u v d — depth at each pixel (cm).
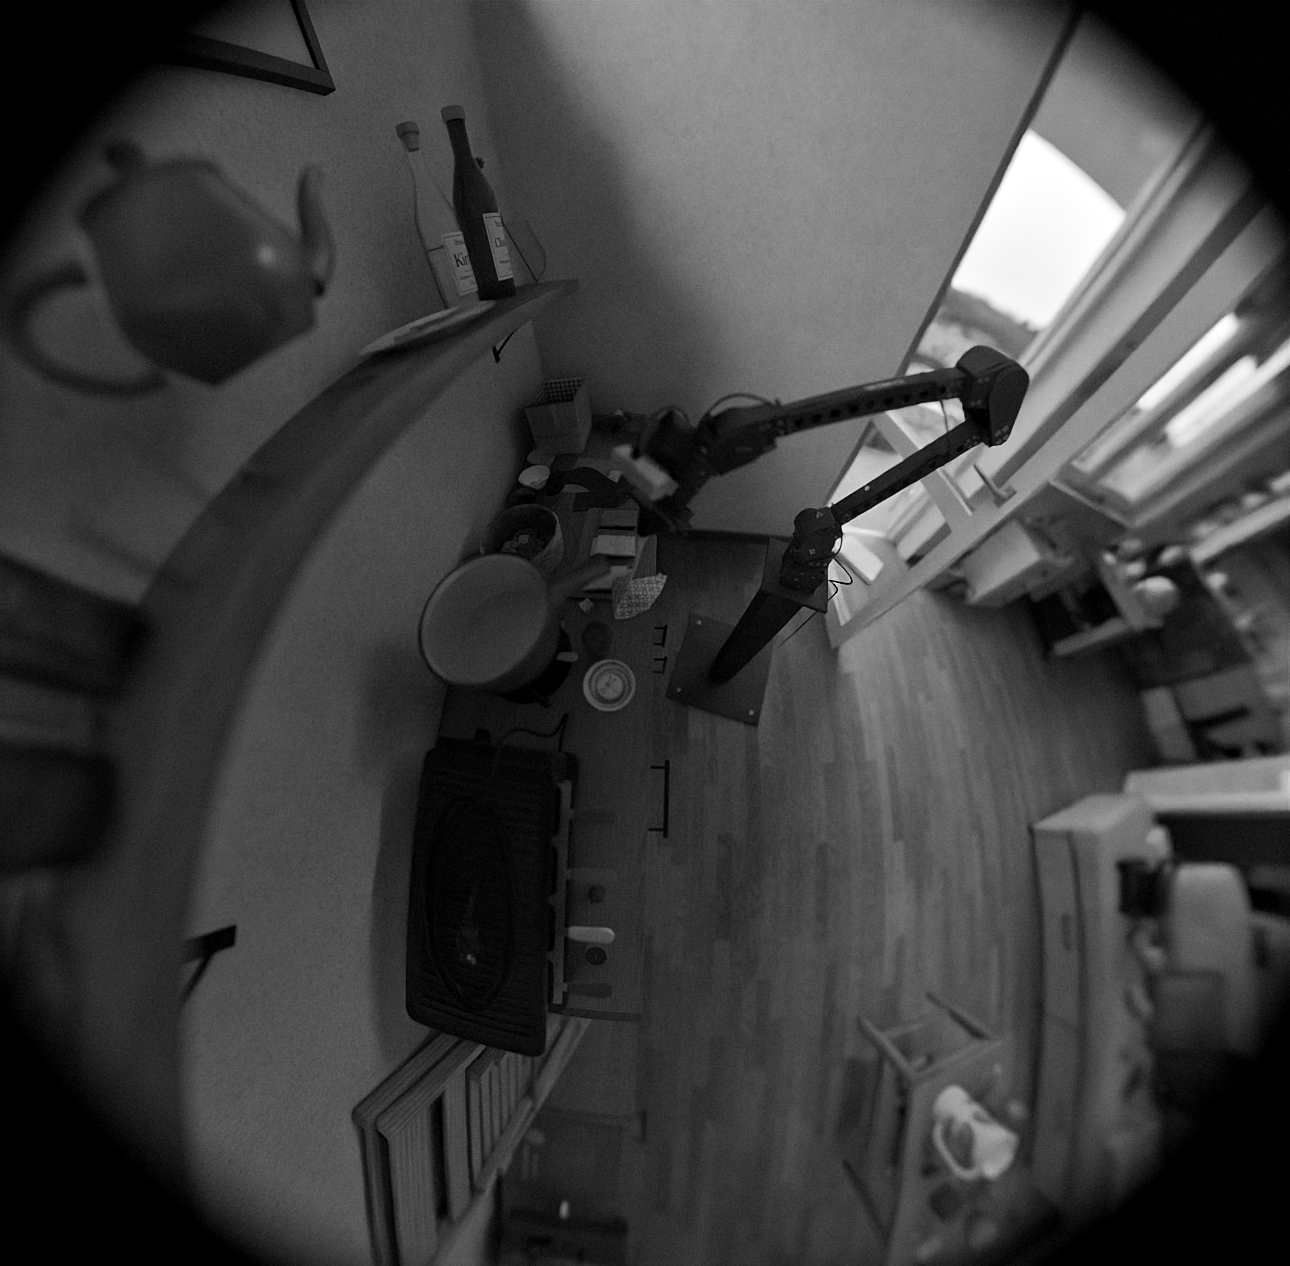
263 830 16.0
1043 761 105.5
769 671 139.5
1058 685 127.3
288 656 22.3
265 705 19.0
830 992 70.7
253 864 13.8
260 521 10.0
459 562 59.0
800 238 45.5
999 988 53.3
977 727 120.5
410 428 38.0
